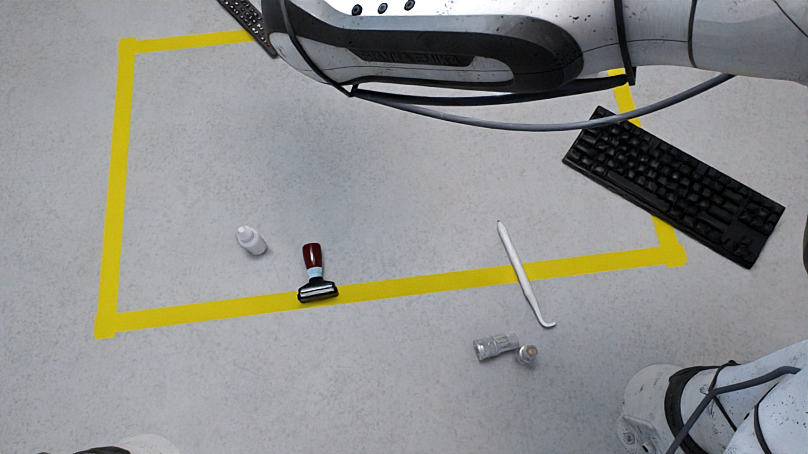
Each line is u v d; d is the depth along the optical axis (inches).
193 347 31.82
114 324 32.29
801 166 35.94
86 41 39.58
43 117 37.33
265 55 39.14
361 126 37.06
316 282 31.97
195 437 30.08
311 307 32.64
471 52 11.53
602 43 10.65
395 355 31.64
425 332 32.11
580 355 31.63
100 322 32.33
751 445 17.19
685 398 25.13
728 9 8.86
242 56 39.11
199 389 30.98
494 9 10.94
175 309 32.60
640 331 32.12
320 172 35.83
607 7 10.00
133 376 31.24
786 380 18.53
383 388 30.99
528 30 10.57
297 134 36.84
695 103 37.67
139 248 33.98
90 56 39.11
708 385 23.72
